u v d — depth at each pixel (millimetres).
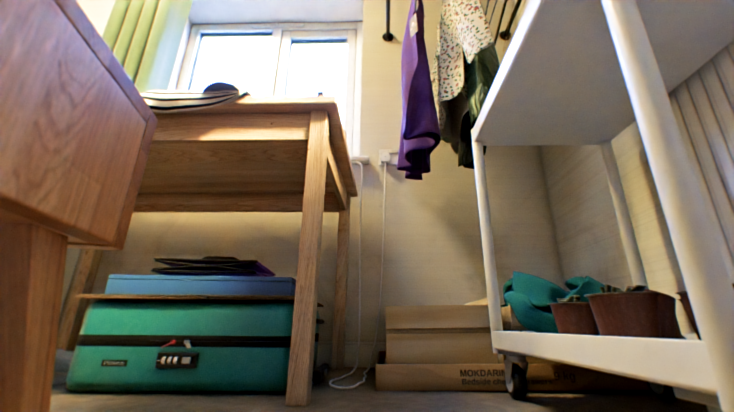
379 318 1413
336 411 649
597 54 689
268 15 2217
